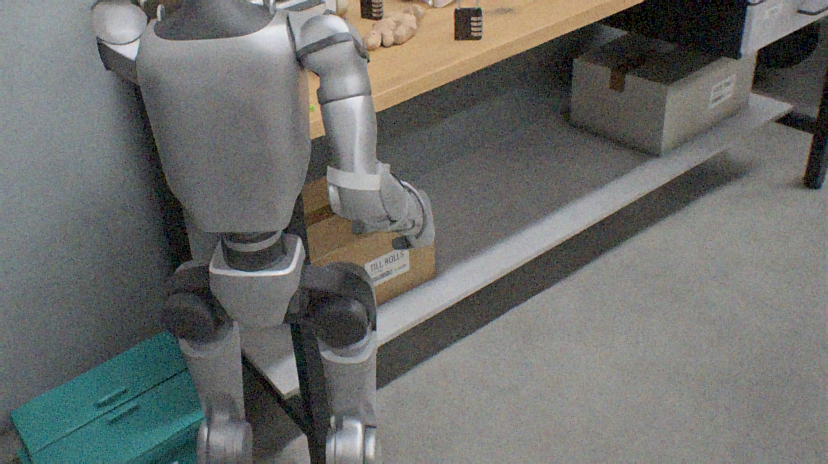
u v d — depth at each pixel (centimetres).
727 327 193.3
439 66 132.5
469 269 190.0
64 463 154.8
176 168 104.3
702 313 198.5
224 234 113.7
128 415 163.5
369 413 131.3
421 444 175.1
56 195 180.1
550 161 227.5
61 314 191.6
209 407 138.3
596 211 203.6
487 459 169.5
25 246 180.4
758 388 176.2
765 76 302.7
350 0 168.5
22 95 168.0
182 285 120.5
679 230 228.4
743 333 190.9
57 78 170.7
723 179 247.5
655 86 214.7
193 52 95.5
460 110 240.7
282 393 163.5
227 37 94.3
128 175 188.1
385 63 136.6
